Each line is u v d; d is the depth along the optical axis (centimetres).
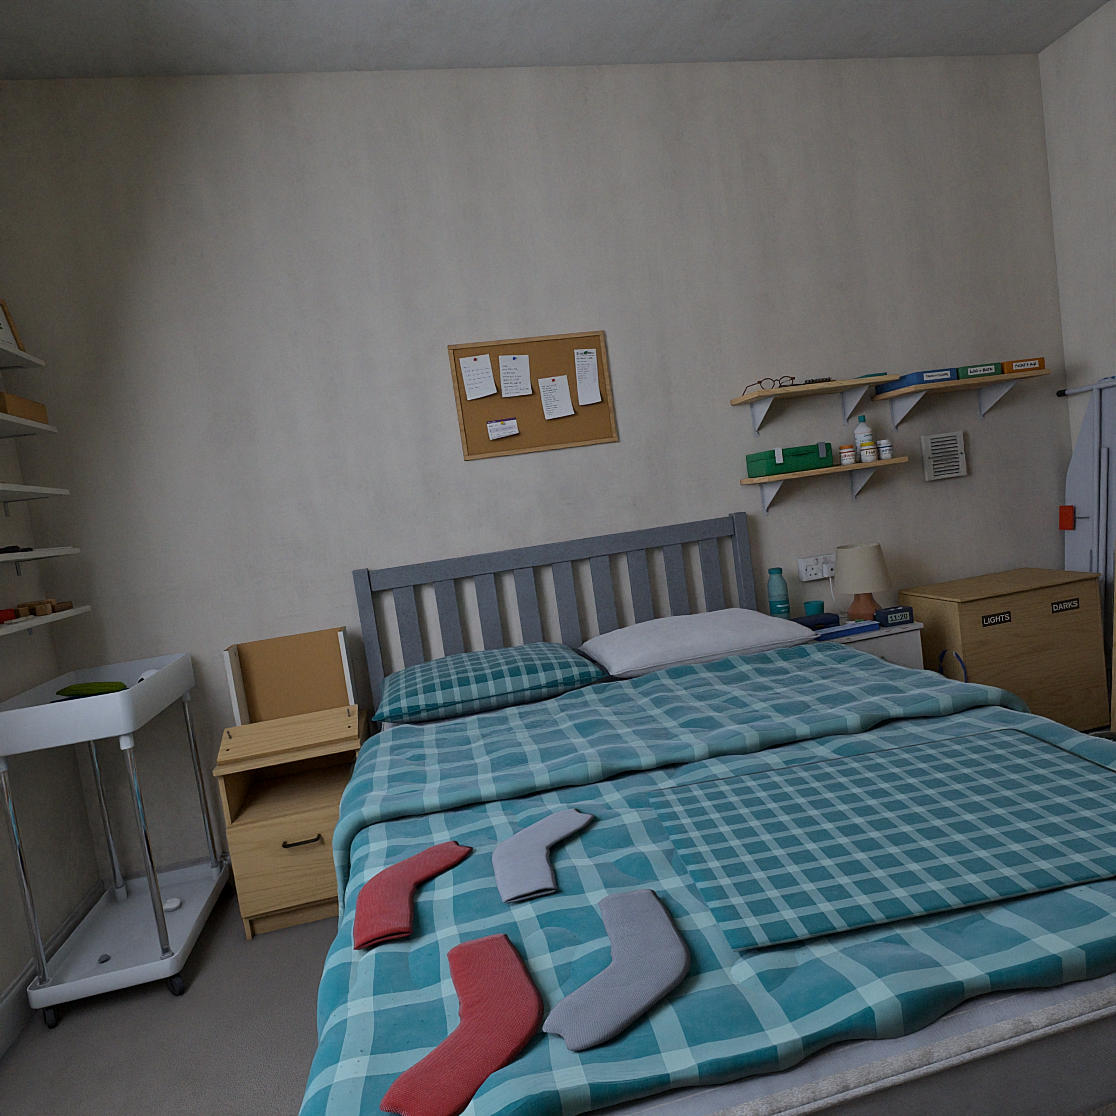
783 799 124.9
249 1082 156.1
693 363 270.7
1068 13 267.6
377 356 248.4
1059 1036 75.9
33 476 229.7
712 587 270.8
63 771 226.6
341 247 244.5
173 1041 172.6
